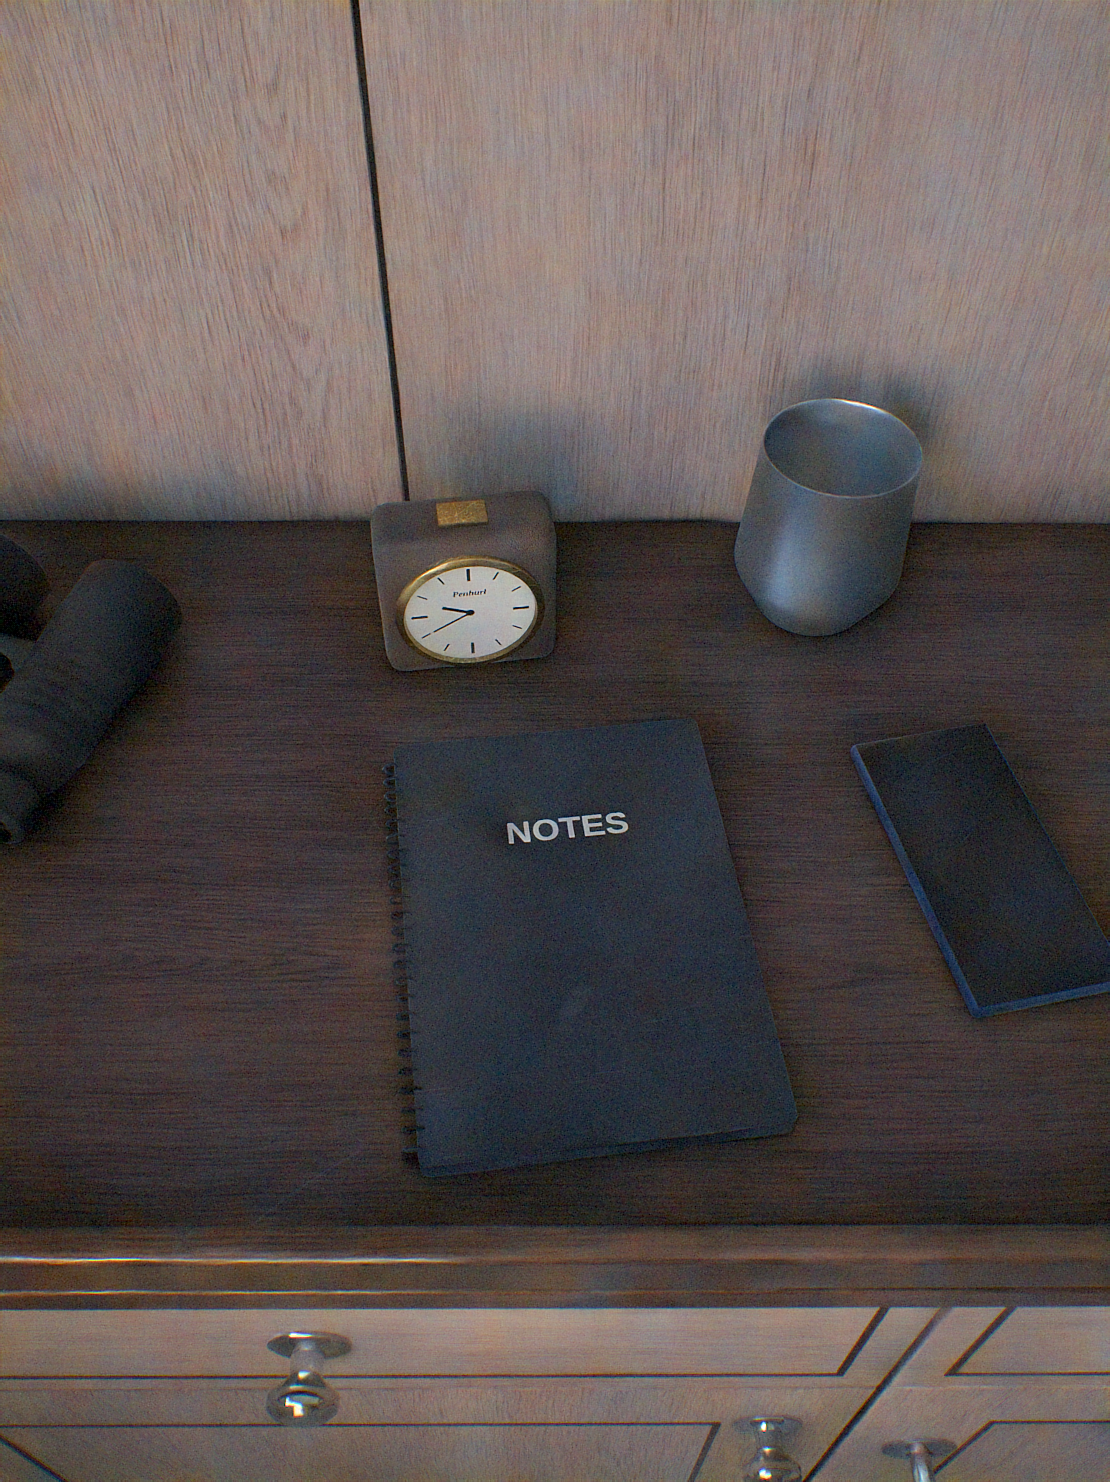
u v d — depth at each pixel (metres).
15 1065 0.529
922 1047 0.538
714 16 0.540
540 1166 0.504
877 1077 0.529
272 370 0.671
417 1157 0.506
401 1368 0.596
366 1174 0.502
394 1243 0.451
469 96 0.564
